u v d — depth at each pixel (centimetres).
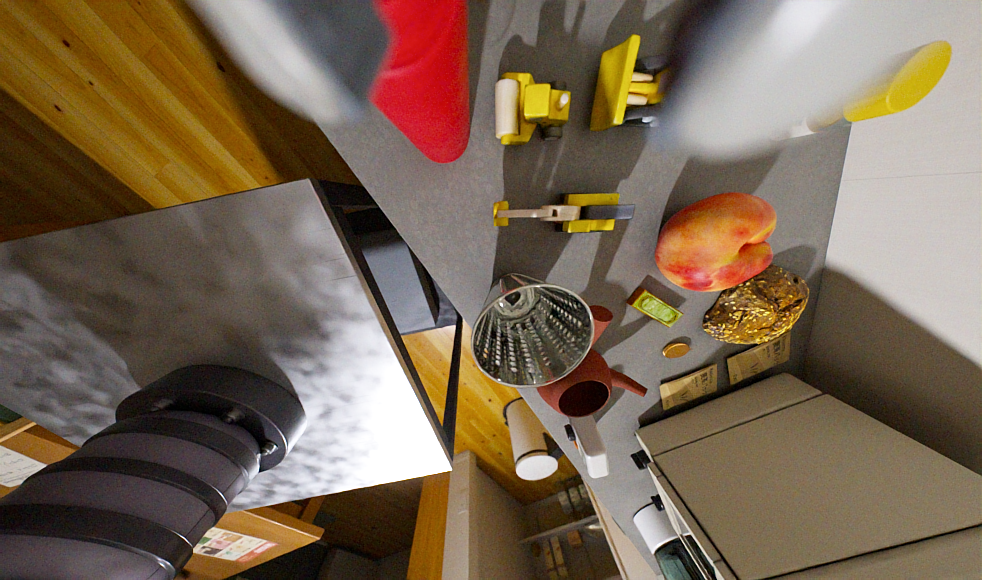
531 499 237.0
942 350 23.9
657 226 24.7
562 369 20.1
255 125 82.7
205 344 29.5
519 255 25.0
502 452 192.7
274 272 26.0
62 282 24.6
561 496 213.4
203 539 83.1
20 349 27.7
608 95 17.5
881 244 24.0
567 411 29.9
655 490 55.3
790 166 23.0
